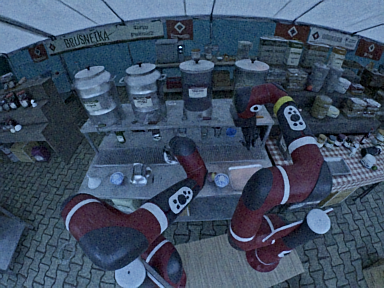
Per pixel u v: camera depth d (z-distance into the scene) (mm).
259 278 750
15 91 1799
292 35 3433
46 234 1527
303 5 2537
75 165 2331
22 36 2660
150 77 1035
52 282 1154
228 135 1576
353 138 1396
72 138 2494
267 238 527
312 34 3385
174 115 1330
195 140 1569
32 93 1864
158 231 364
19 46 3074
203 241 922
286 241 547
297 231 481
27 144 2229
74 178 2151
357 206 1682
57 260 1332
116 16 2965
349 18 2551
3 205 1711
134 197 1145
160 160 1392
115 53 3729
